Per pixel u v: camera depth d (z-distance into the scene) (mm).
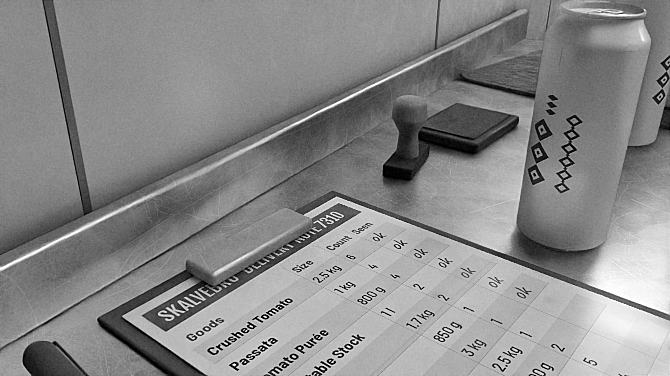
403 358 348
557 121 418
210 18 469
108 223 404
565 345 358
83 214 415
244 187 516
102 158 417
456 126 657
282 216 472
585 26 391
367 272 424
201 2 457
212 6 468
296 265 431
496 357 349
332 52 622
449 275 421
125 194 441
